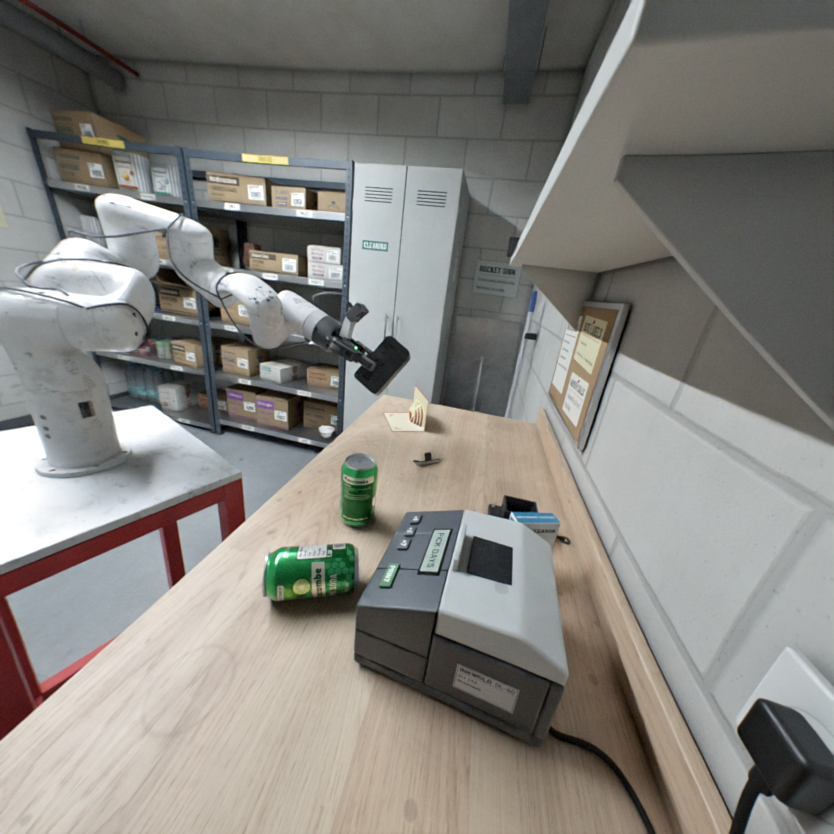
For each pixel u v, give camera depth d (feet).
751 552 0.923
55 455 1.945
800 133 0.527
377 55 6.196
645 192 0.632
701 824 0.892
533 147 6.432
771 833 0.793
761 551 0.897
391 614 1.085
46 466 1.979
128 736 1.015
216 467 2.201
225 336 9.459
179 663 1.186
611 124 0.530
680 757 0.978
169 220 2.327
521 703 1.026
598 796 1.009
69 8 6.501
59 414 1.870
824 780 0.631
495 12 5.032
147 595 4.430
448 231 5.769
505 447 3.167
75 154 7.358
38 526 1.611
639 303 1.867
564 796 0.997
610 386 2.051
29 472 1.966
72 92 7.826
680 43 0.375
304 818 0.901
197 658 1.204
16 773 0.942
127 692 1.106
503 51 5.725
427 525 1.470
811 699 0.711
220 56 6.991
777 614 0.838
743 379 1.052
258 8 5.612
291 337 7.307
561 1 4.773
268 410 8.228
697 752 0.978
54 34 6.752
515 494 2.430
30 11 6.785
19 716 1.645
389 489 2.310
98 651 3.207
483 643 1.005
